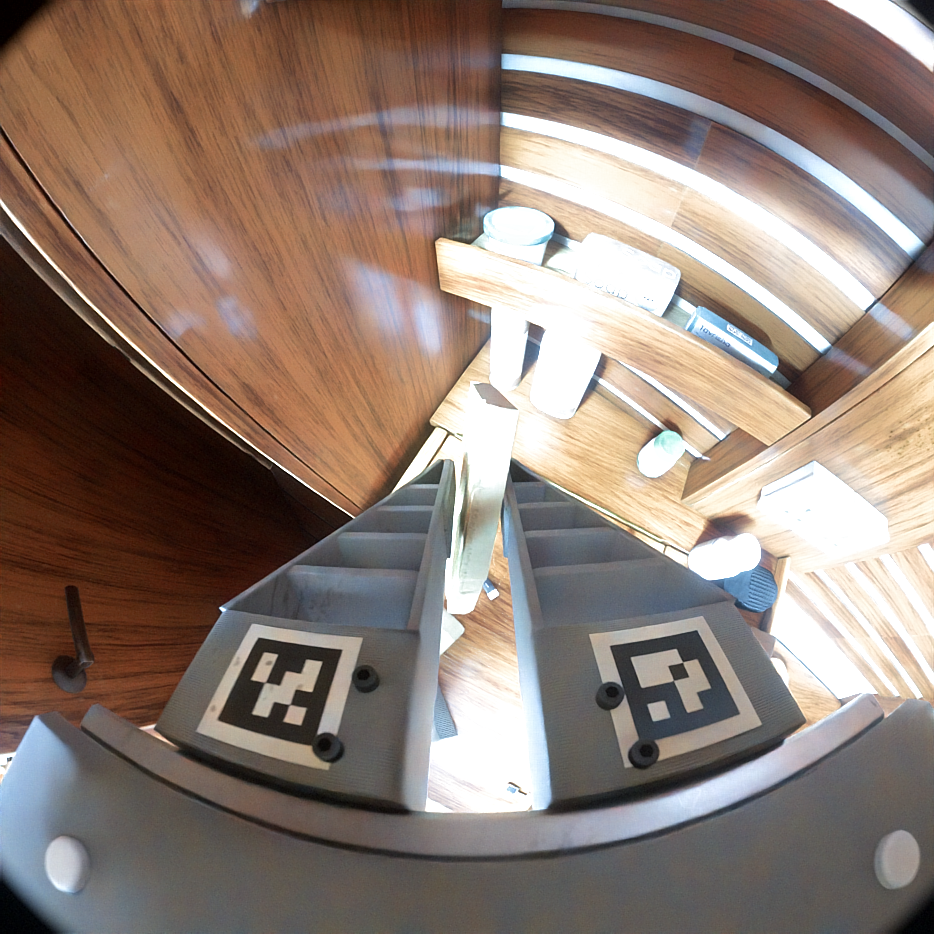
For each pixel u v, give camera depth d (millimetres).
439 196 251
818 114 82
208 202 103
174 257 104
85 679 162
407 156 192
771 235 180
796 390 241
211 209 107
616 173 234
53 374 289
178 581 415
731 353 241
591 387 514
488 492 76
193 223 103
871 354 142
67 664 150
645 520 429
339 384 275
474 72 175
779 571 375
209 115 74
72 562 226
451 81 167
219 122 80
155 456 532
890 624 265
